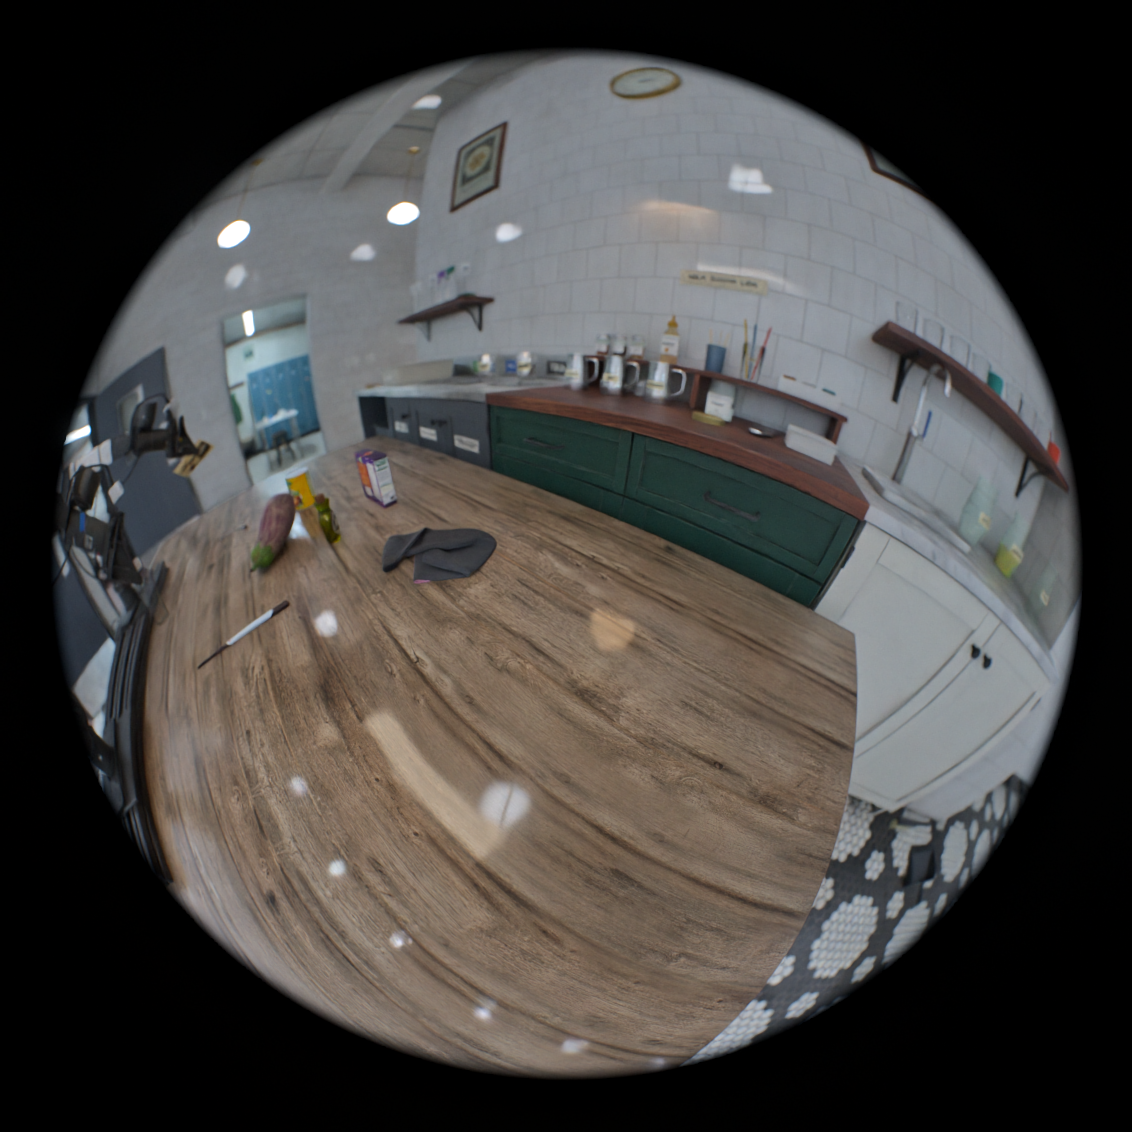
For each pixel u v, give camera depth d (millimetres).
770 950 73
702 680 348
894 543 342
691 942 109
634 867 181
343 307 1813
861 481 473
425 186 878
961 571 233
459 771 249
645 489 666
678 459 575
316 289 1470
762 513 518
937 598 292
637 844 200
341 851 152
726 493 550
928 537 291
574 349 1132
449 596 445
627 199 597
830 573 484
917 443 480
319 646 341
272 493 761
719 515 582
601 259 826
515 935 124
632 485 675
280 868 103
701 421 632
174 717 157
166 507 1074
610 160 478
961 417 305
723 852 182
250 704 240
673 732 294
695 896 150
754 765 253
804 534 475
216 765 153
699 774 253
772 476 455
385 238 1598
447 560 483
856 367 527
